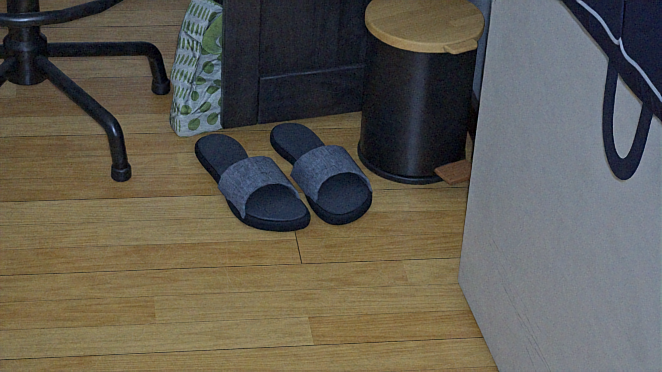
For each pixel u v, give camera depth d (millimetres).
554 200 1921
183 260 2374
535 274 2009
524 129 2011
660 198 1614
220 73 2700
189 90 2637
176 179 2556
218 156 2578
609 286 1766
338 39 2659
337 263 2390
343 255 2408
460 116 2550
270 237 2437
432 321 2286
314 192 2490
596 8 1563
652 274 1647
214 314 2270
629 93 1673
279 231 2444
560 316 1929
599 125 1762
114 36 2944
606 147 1620
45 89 2769
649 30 1443
